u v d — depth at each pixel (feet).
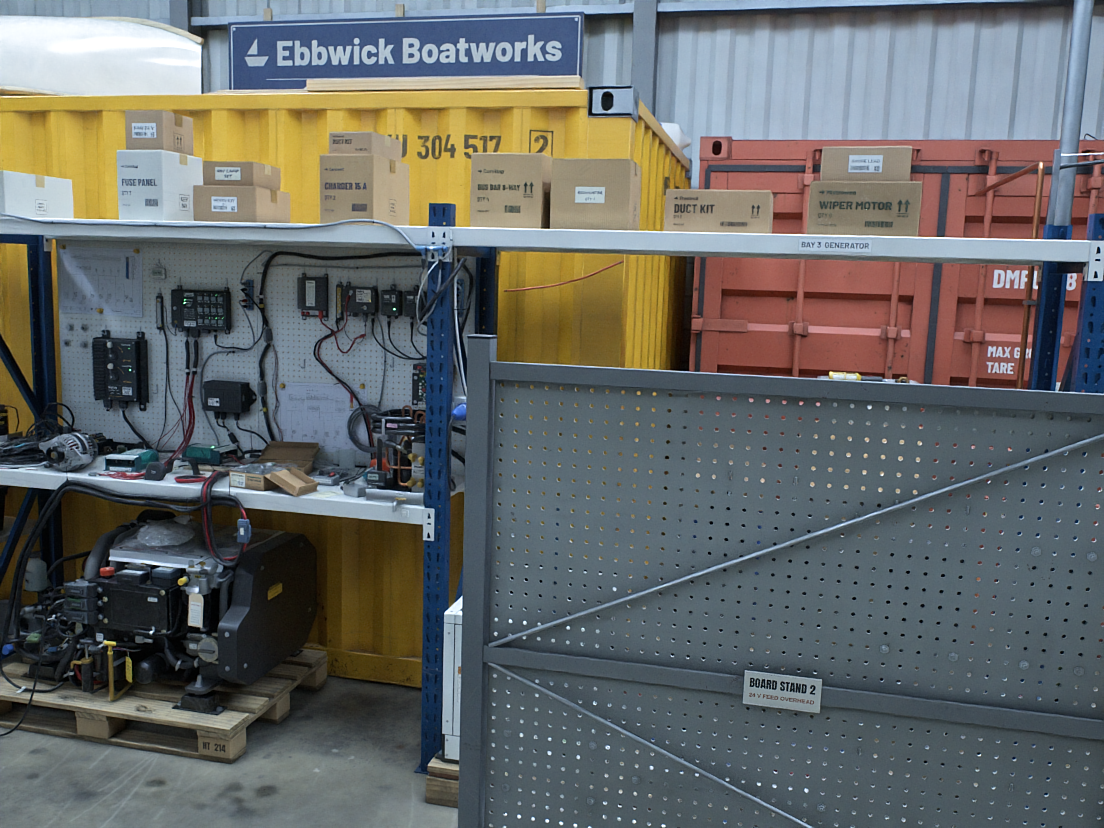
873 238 9.964
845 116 20.712
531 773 5.611
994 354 16.098
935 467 4.876
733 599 5.203
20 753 12.131
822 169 10.199
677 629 5.296
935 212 16.013
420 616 14.354
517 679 5.487
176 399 14.349
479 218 11.149
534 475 5.371
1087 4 11.180
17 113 14.715
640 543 5.281
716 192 10.451
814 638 5.129
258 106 13.754
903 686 5.055
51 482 12.687
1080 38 11.241
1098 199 15.446
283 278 13.697
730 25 20.971
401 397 13.519
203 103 13.943
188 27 23.282
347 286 13.354
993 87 19.989
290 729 12.995
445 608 11.703
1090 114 19.604
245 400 13.960
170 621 12.329
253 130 13.960
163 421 14.449
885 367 16.524
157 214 11.991
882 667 5.067
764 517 5.107
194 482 12.337
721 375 4.998
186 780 11.624
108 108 14.304
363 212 11.295
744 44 21.041
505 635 5.536
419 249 11.027
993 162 15.489
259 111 13.897
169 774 11.748
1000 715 4.897
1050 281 11.421
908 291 16.281
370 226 11.208
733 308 17.084
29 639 12.760
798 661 5.165
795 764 5.242
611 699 5.438
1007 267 15.882
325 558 14.485
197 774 11.769
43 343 14.520
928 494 4.843
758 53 20.912
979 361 16.167
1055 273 11.077
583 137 12.769
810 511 5.048
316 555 14.071
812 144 16.323
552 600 5.442
